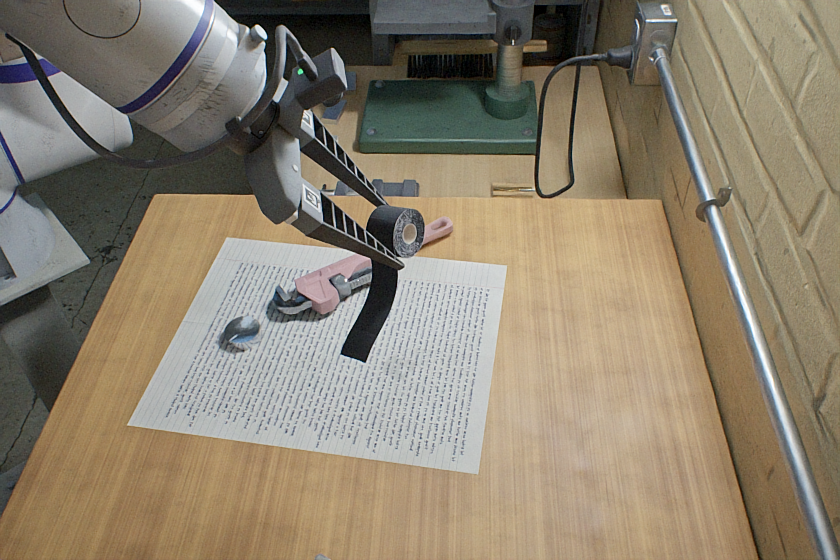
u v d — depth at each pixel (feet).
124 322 3.148
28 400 6.563
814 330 2.053
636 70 3.604
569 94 5.211
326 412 2.802
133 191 8.598
